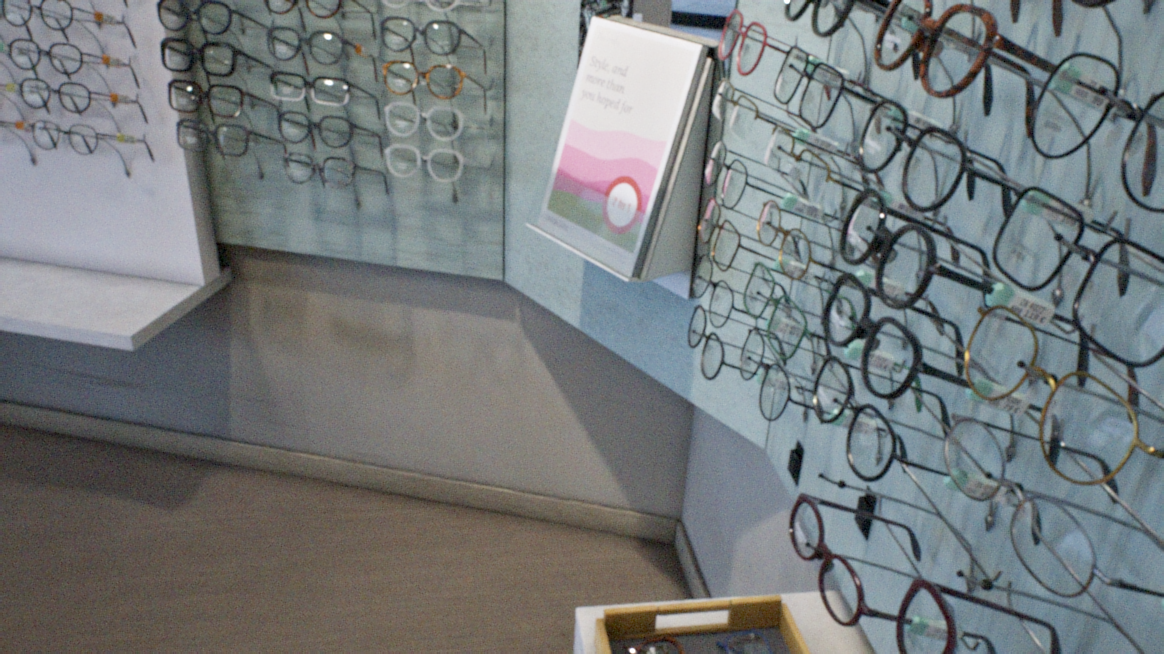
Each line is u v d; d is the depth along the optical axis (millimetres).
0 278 1789
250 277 1883
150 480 2041
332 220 1731
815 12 703
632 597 1782
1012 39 699
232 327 1948
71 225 1802
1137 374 583
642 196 1208
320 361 1935
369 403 1954
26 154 1754
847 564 695
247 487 2032
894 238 601
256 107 1665
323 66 1603
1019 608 709
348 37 1570
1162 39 557
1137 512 586
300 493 2021
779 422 1202
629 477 1886
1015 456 708
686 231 1240
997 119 719
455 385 1885
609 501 1924
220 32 1465
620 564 1862
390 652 1641
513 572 1830
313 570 1814
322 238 1752
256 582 1779
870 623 959
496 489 1963
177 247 1768
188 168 1695
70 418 2152
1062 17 625
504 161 1608
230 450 2084
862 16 940
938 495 819
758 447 1423
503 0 1485
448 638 1674
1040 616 685
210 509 1963
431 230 1693
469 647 1657
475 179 1630
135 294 1753
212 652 1627
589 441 1870
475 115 1579
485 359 1841
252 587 1767
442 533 1923
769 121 863
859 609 674
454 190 1643
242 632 1669
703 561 1748
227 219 1782
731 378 1276
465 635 1682
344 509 1979
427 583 1794
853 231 653
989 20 500
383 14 1539
